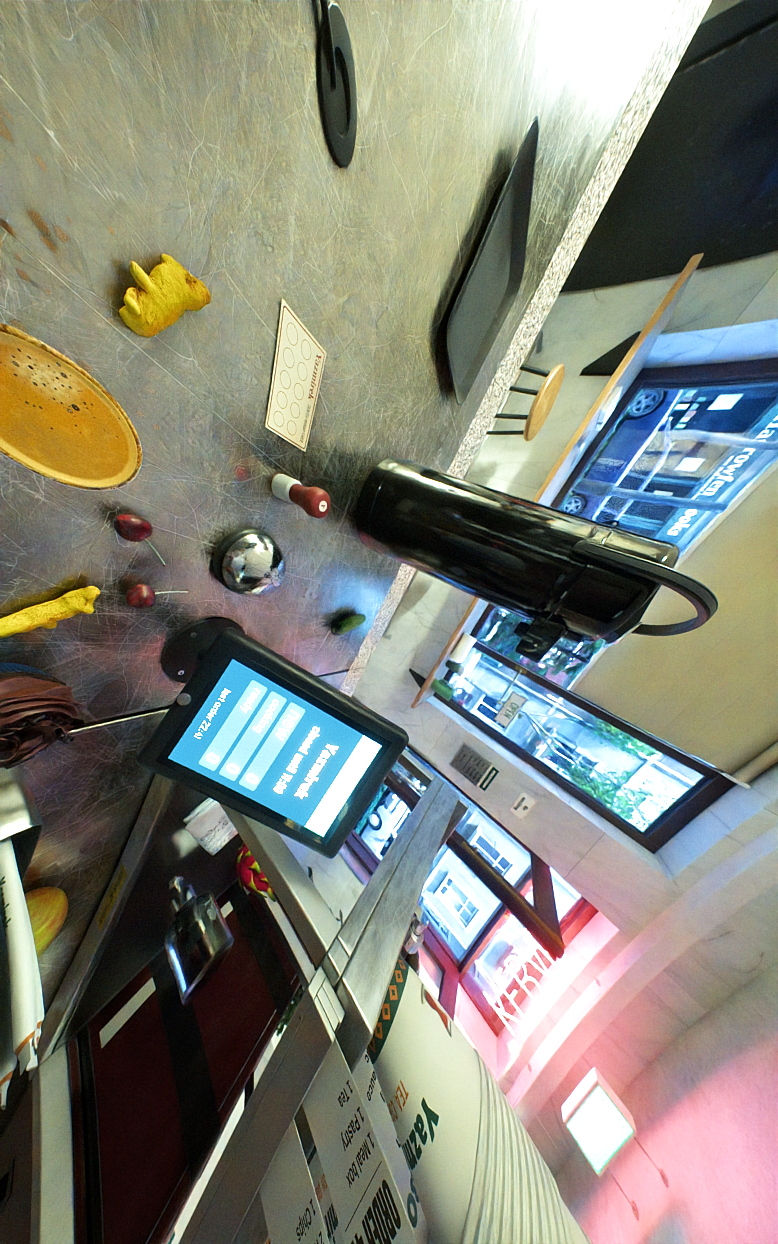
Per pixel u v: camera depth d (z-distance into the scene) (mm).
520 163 389
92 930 488
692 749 1788
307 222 259
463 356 466
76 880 429
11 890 238
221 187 220
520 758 2238
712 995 1712
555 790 2030
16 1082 590
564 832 1953
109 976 543
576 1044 1922
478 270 411
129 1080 574
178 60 199
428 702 2411
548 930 1612
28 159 178
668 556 293
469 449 641
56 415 177
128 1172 535
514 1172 255
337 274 288
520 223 428
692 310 1707
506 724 2157
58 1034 528
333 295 292
